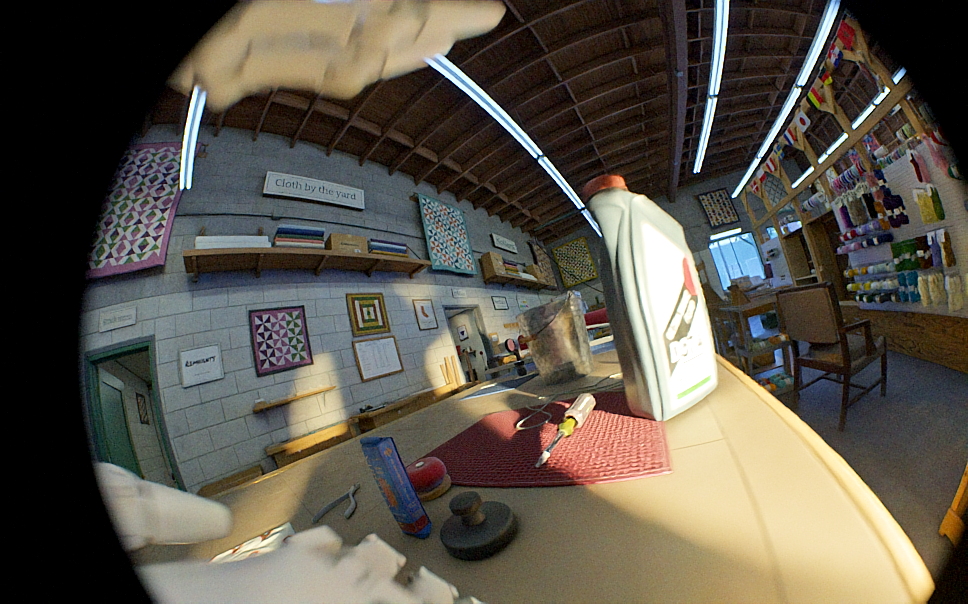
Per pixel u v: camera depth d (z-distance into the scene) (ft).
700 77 7.626
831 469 0.319
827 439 2.795
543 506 0.741
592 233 27.697
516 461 1.138
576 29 5.136
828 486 0.287
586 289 29.139
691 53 5.914
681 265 1.071
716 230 21.845
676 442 0.852
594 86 9.021
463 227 15.444
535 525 0.650
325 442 5.240
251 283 4.628
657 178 20.256
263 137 3.880
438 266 12.709
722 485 0.523
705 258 23.004
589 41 5.875
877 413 2.110
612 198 1.007
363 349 8.371
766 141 8.578
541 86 8.413
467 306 14.740
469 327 25.633
